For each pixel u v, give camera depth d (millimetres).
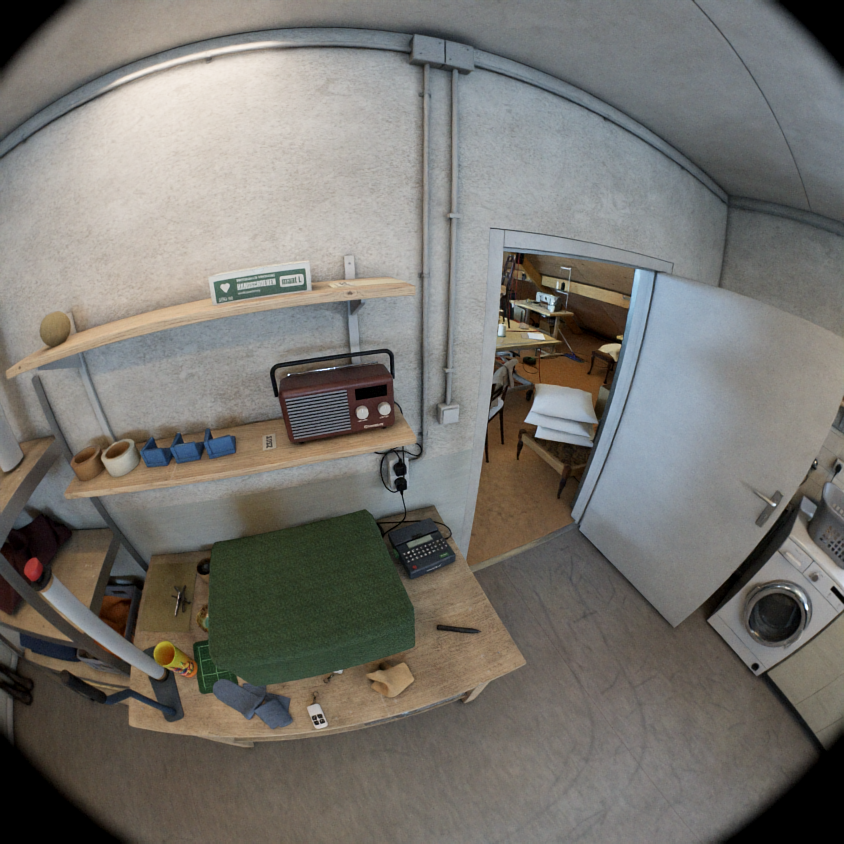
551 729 867
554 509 2189
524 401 3731
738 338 871
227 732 412
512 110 648
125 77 249
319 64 451
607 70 484
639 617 1320
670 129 701
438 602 859
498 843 350
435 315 879
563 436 2223
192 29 233
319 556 646
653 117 666
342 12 339
